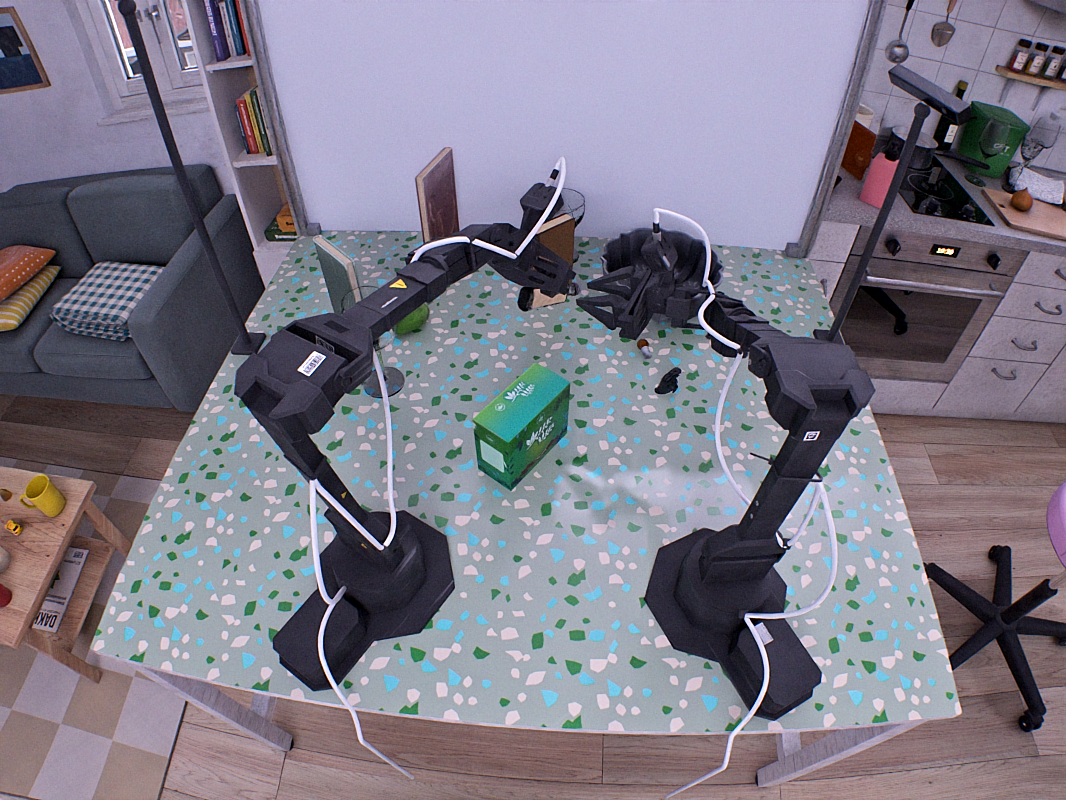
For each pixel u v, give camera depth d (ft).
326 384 1.717
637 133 4.134
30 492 4.294
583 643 2.626
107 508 6.032
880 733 2.700
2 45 5.535
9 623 3.720
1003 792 4.058
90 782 4.063
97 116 6.342
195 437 3.399
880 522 3.026
